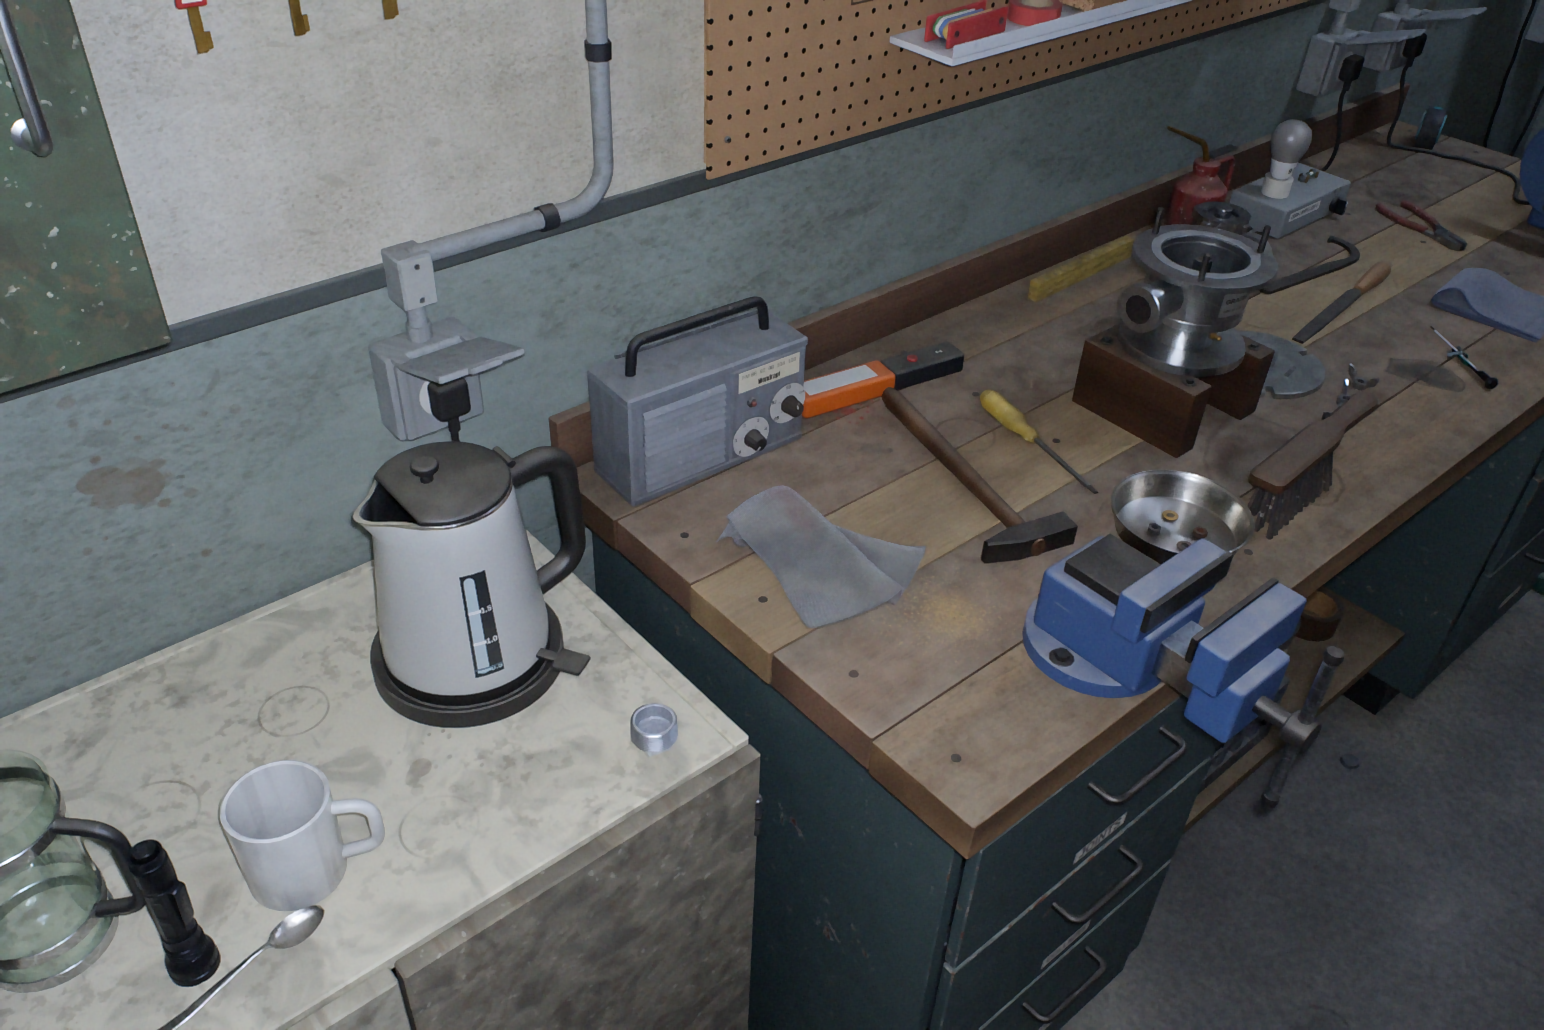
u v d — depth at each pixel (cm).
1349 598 231.2
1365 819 219.3
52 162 76.1
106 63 91.7
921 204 162.2
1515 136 295.8
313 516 123.9
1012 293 179.0
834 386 151.6
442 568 104.3
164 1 92.2
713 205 138.3
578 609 126.0
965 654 119.9
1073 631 116.6
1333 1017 189.1
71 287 80.5
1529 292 183.8
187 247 102.4
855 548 125.7
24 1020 89.6
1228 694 105.4
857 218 155.3
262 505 119.4
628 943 113.6
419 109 109.7
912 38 139.2
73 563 109.6
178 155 98.3
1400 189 214.3
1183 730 136.1
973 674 117.9
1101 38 165.8
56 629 111.7
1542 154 191.1
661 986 122.2
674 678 118.7
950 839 107.0
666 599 138.7
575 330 134.2
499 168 118.0
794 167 143.6
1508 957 198.4
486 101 113.6
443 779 108.2
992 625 123.3
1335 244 195.9
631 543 133.6
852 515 136.5
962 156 162.8
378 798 106.3
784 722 128.4
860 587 124.9
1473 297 179.0
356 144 107.5
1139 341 148.7
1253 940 199.2
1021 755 110.0
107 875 99.4
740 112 131.0
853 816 124.8
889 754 109.6
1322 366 164.1
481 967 99.9
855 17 135.0
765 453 145.2
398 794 106.7
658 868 110.5
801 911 142.9
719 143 131.2
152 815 104.1
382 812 105.2
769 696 128.8
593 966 111.5
